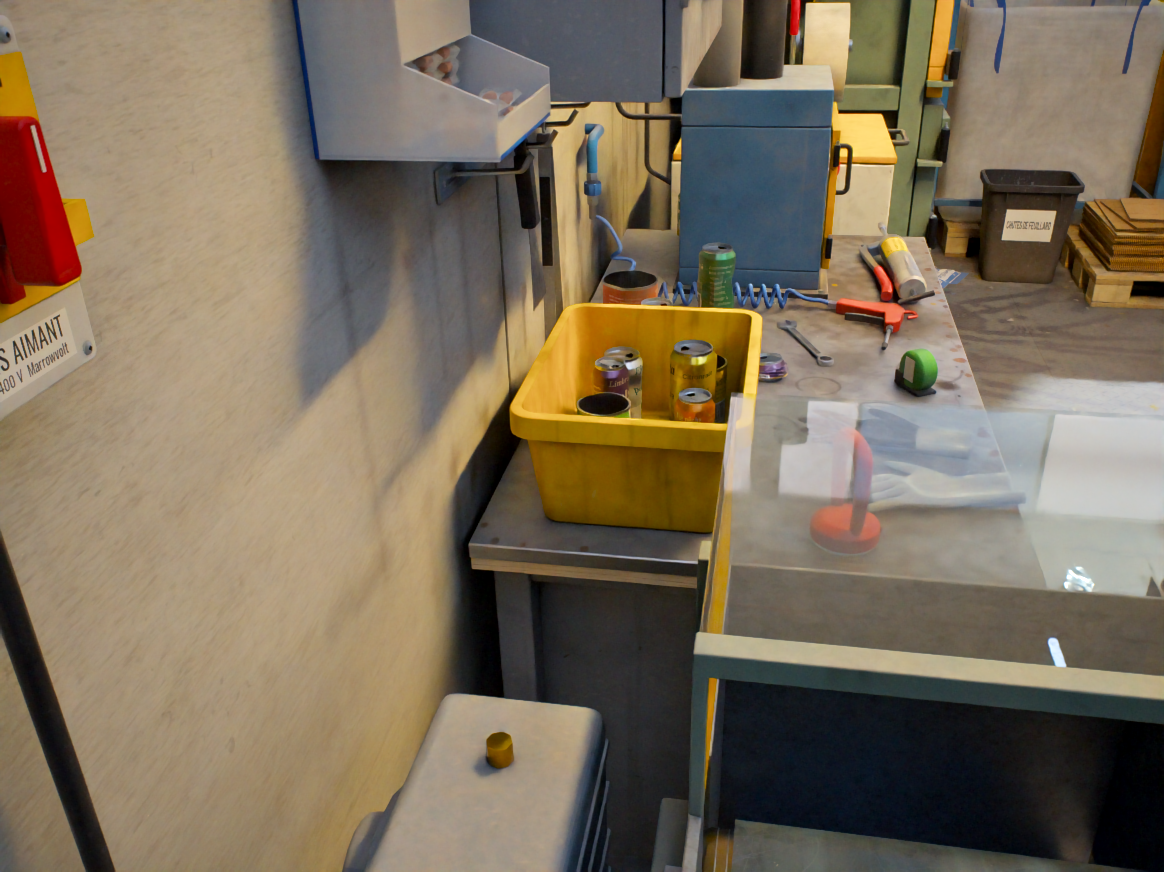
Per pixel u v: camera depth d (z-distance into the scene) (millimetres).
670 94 1056
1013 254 4616
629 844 1647
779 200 2016
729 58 1936
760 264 2081
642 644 1457
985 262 4674
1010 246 4600
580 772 832
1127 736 1164
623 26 1032
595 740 868
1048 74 4667
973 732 1210
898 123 3257
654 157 3158
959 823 1277
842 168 2441
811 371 1766
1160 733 1071
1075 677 634
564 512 1348
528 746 856
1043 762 1211
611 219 2422
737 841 816
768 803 1320
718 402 1537
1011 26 4611
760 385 1722
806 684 658
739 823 846
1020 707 636
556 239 1566
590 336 1607
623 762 1568
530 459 1518
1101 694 621
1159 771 1068
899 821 1294
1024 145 4829
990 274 4686
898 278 2041
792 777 1293
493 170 1225
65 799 557
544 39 1052
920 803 1274
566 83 1068
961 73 4758
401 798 813
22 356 438
